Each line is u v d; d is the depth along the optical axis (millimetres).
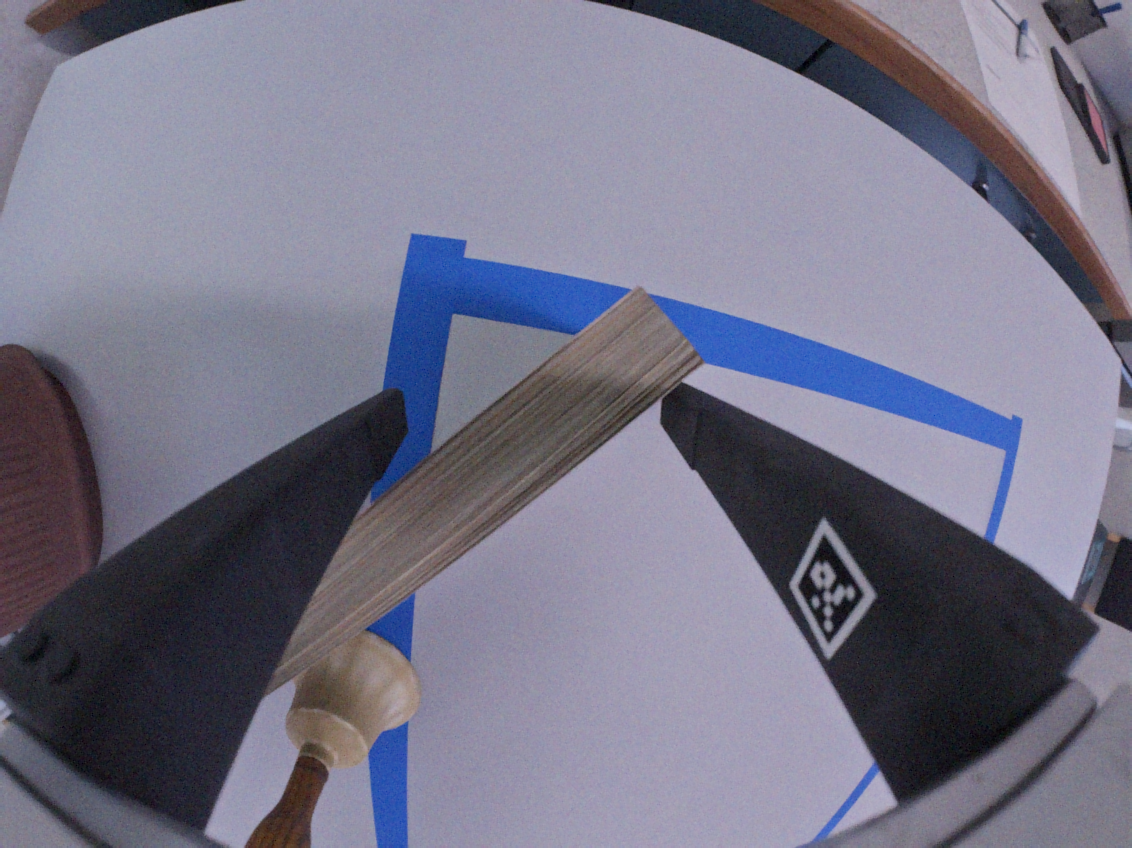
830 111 189
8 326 159
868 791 272
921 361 212
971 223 204
